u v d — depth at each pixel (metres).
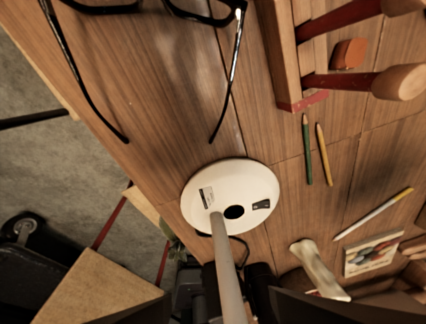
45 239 1.271
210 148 0.208
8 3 0.121
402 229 0.378
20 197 1.041
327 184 0.273
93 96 0.160
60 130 0.855
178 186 0.234
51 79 0.149
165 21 0.137
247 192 0.219
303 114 0.196
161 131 0.188
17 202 1.058
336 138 0.225
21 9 0.123
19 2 0.121
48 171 0.970
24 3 0.122
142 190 0.230
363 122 0.217
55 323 0.312
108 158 0.975
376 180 0.284
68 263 1.471
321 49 0.134
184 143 0.200
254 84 0.173
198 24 0.141
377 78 0.085
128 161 0.203
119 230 1.324
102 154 0.956
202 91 0.170
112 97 0.163
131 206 1.202
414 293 0.504
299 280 0.403
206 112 0.183
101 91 0.159
